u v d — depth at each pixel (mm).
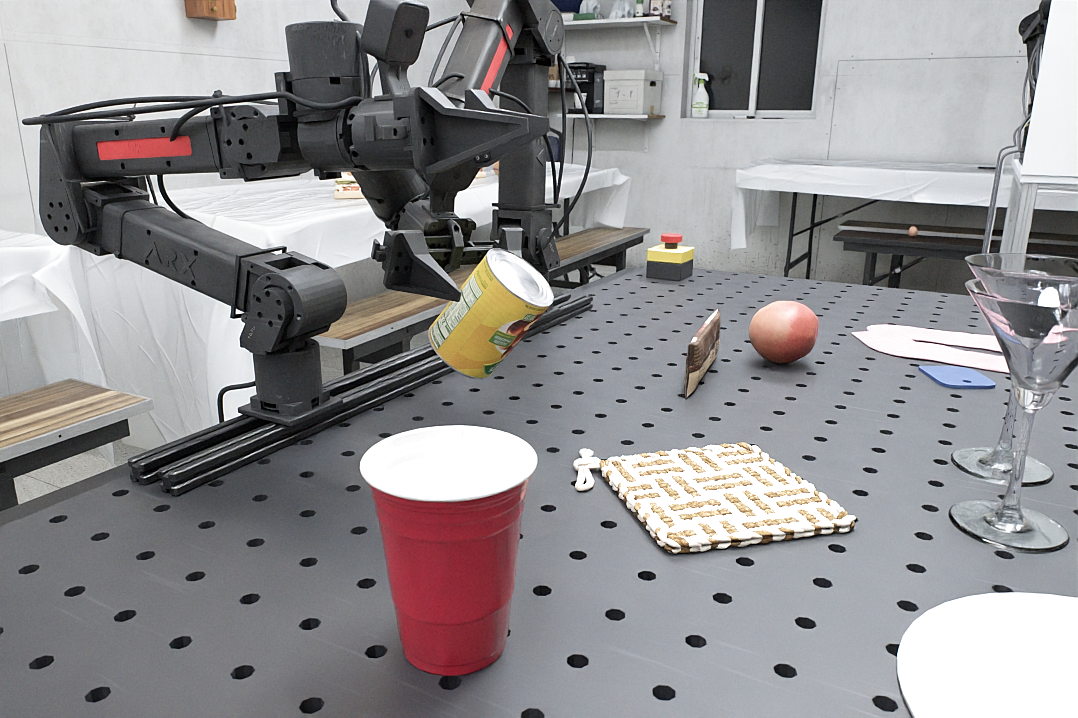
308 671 447
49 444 1499
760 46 4912
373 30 610
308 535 590
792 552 571
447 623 428
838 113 4651
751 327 991
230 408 2010
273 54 3459
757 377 952
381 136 560
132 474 670
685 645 471
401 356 955
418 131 583
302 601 511
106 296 2226
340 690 433
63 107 2730
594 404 858
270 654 461
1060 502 647
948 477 690
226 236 780
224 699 425
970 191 3721
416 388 904
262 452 719
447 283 747
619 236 3915
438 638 433
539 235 1075
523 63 1022
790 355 972
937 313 1259
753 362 1006
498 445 474
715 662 456
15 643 469
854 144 4650
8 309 1579
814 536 593
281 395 746
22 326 1829
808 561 560
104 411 1608
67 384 1764
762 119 4866
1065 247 3666
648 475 676
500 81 961
